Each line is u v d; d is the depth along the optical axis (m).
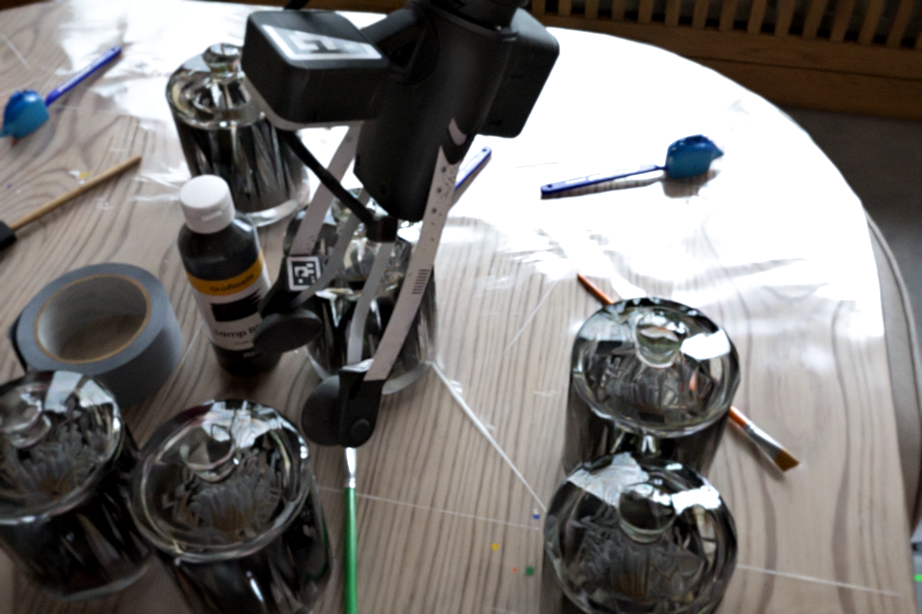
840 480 0.656
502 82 0.433
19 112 0.905
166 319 0.710
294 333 0.560
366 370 0.474
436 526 0.643
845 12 1.910
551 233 0.817
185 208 0.616
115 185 0.873
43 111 0.929
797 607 0.599
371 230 0.442
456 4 0.403
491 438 0.685
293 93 0.371
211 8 1.058
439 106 0.417
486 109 0.426
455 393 0.710
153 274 0.800
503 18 0.411
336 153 0.494
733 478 0.660
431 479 0.667
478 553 0.630
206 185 0.626
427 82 0.415
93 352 0.748
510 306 0.766
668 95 0.934
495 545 0.633
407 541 0.637
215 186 0.625
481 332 0.750
